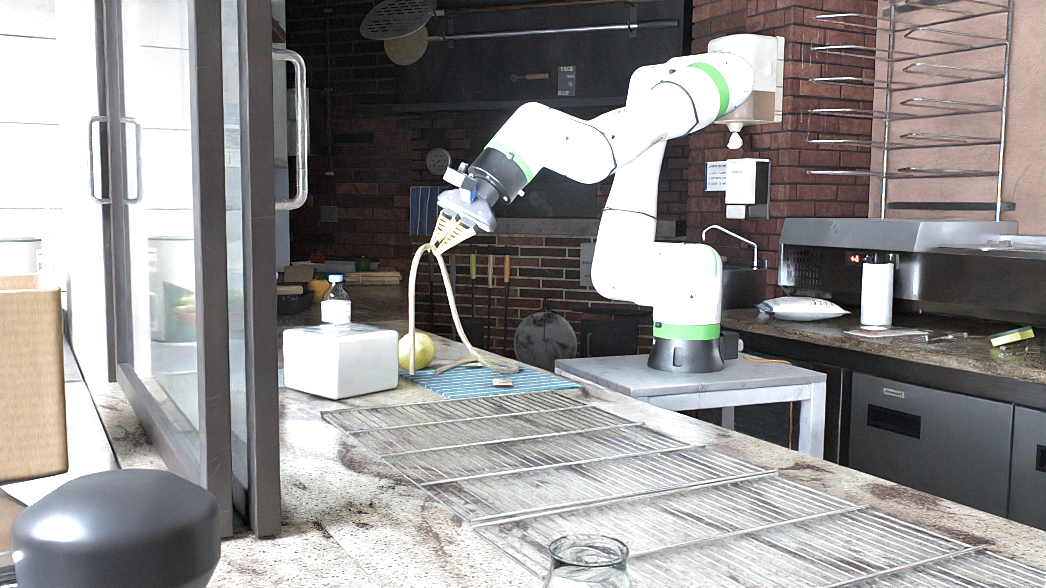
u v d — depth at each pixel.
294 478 1.108
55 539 0.187
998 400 2.139
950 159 3.114
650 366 1.924
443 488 1.074
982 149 3.010
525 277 4.267
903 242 2.730
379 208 4.513
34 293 1.080
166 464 1.130
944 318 2.917
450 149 4.347
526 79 3.926
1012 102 2.913
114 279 1.629
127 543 0.188
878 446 2.420
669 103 1.780
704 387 1.765
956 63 3.079
